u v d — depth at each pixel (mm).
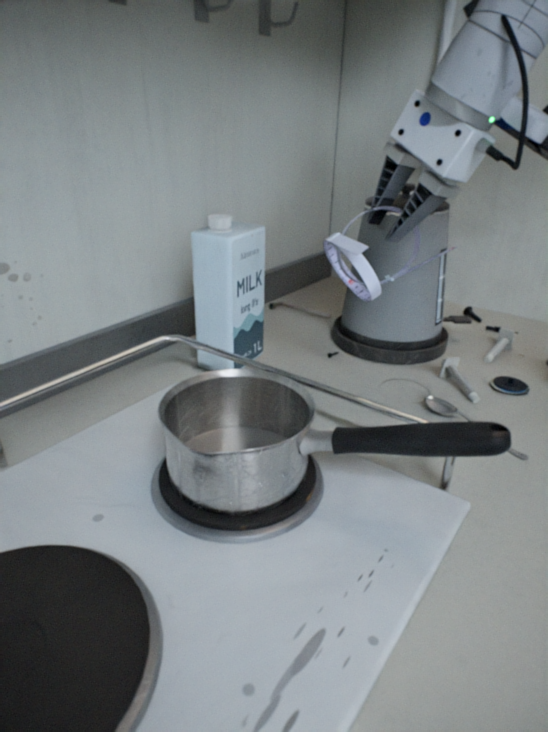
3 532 412
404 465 524
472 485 497
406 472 513
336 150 1033
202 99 713
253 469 397
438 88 450
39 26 513
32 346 607
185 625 341
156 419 570
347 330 775
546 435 580
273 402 506
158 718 288
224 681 308
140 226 688
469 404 639
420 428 387
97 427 553
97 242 640
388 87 930
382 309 719
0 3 479
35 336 607
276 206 925
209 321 671
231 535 408
